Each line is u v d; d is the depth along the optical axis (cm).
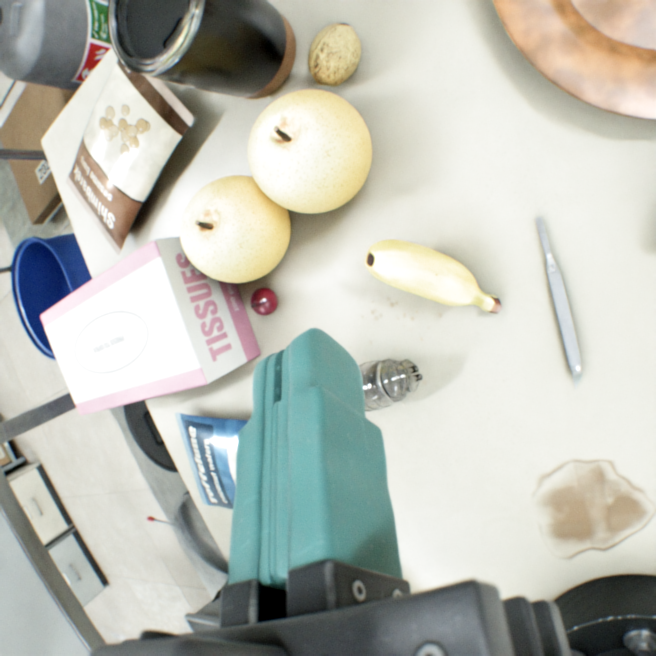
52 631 62.1
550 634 7.0
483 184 26.8
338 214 32.2
